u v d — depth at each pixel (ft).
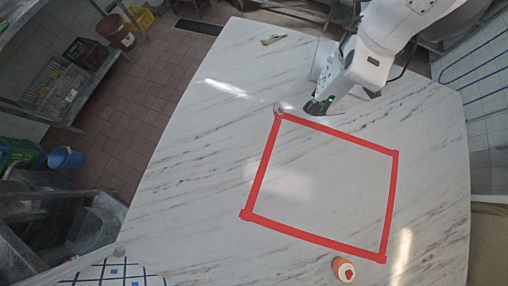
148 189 1.737
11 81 3.264
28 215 2.282
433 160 1.821
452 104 2.081
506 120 2.579
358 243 1.562
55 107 3.641
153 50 5.437
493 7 3.142
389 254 1.514
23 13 2.274
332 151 1.868
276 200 1.713
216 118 1.994
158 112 4.668
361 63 0.622
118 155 4.271
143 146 4.353
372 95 0.926
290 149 1.878
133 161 4.222
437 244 1.517
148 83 4.992
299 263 1.518
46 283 0.834
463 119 2.004
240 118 1.992
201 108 2.036
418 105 2.065
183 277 1.470
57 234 2.988
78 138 4.429
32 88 3.569
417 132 1.939
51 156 3.627
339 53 0.842
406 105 2.062
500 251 3.303
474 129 3.250
